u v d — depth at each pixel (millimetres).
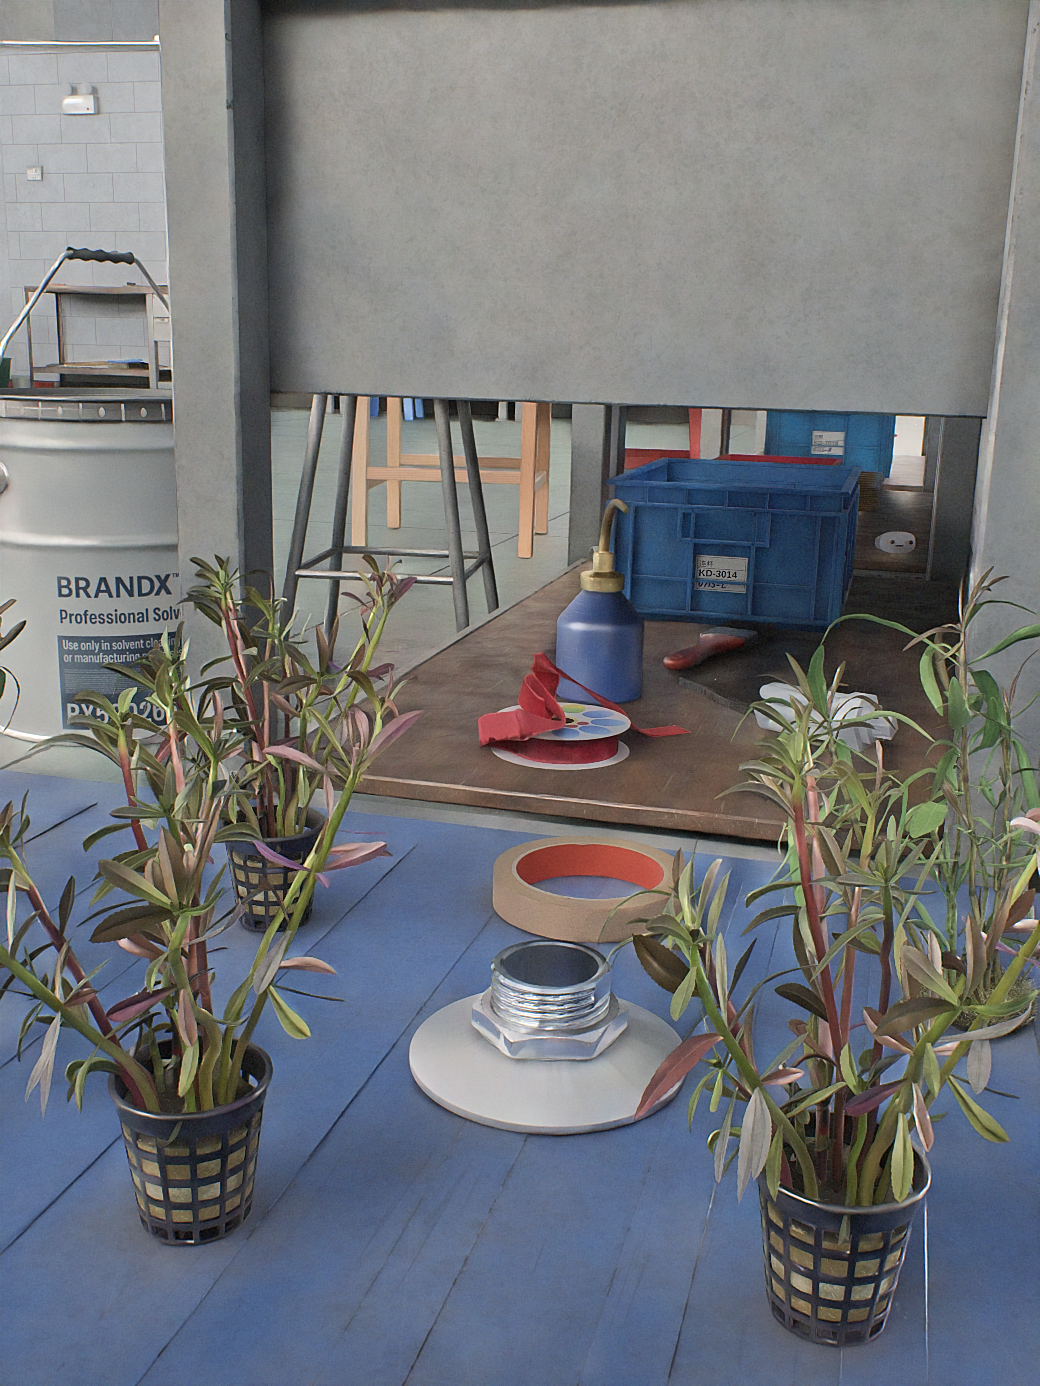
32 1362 383
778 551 1521
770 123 817
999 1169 486
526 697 1047
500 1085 514
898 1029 294
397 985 611
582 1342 396
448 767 1013
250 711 654
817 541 1501
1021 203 746
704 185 835
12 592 1597
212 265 879
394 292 902
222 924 672
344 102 883
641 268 857
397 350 911
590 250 862
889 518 2620
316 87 885
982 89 783
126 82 9581
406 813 957
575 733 1024
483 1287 418
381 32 866
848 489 1504
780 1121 361
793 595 1528
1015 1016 577
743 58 813
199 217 874
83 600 1578
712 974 380
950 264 809
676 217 844
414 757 1036
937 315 817
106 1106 510
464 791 971
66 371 9753
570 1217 453
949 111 790
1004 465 779
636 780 994
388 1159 482
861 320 829
